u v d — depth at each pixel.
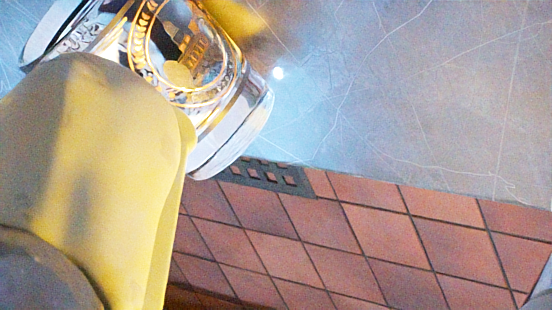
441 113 0.306
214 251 2.628
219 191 2.410
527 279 2.020
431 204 2.015
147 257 0.071
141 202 0.073
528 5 0.261
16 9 0.392
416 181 0.335
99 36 0.295
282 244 2.425
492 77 0.285
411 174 0.334
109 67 0.080
